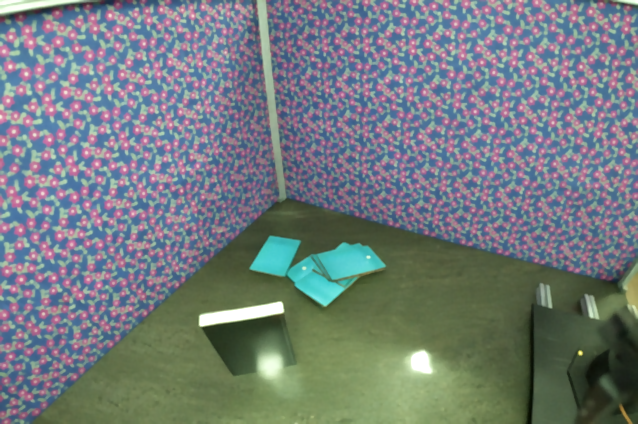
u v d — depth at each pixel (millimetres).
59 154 397
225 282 750
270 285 740
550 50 467
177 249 705
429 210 828
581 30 409
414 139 747
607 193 519
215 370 525
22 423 328
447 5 536
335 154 902
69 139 409
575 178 556
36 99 337
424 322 609
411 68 656
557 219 625
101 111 454
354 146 853
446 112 666
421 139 736
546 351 452
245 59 770
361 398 469
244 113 828
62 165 406
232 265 808
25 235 357
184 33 570
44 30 314
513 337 532
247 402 466
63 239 426
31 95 328
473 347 532
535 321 521
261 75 850
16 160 327
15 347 336
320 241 888
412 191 827
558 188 592
